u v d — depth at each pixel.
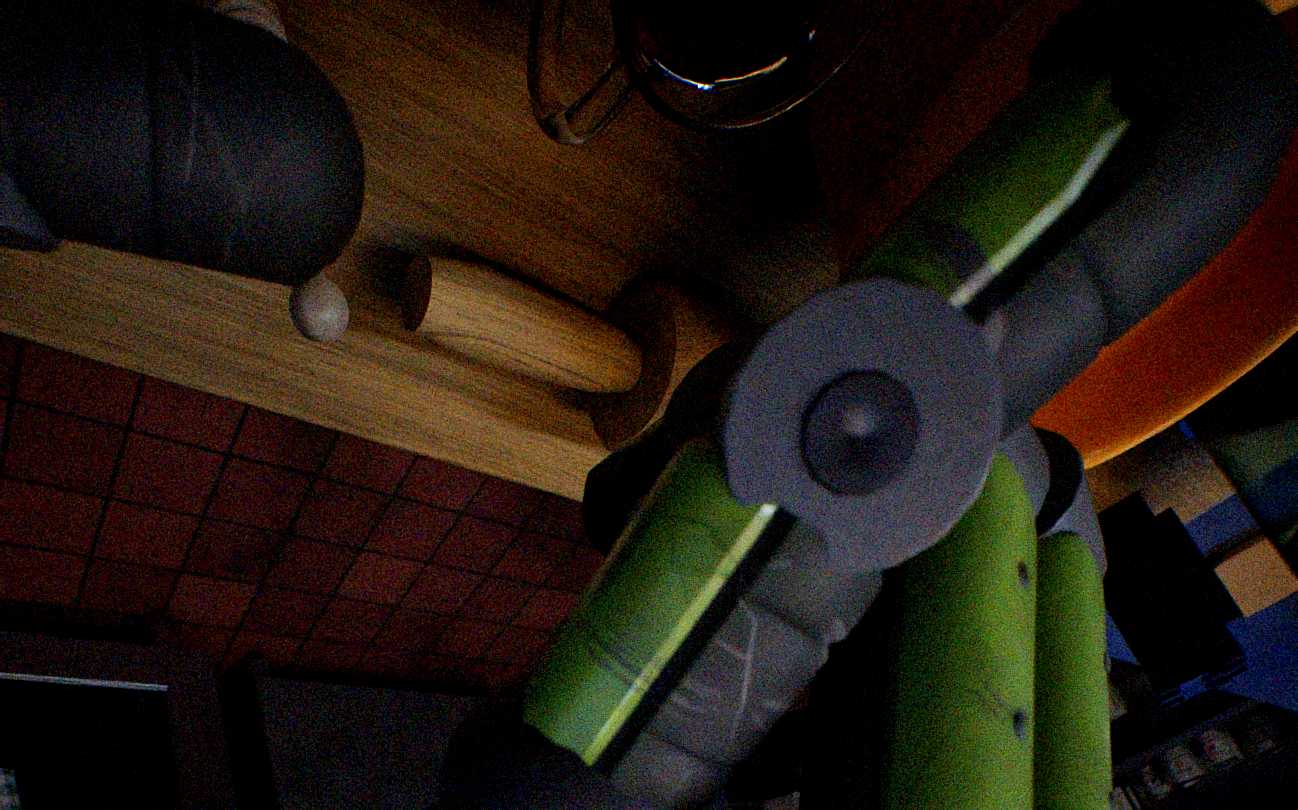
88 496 1.422
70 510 1.435
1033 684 0.073
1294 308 0.253
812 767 0.070
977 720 0.063
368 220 0.276
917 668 0.066
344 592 1.831
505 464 0.389
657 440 0.101
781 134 0.291
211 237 0.063
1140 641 0.575
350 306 0.300
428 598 1.936
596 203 0.293
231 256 0.065
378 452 1.523
